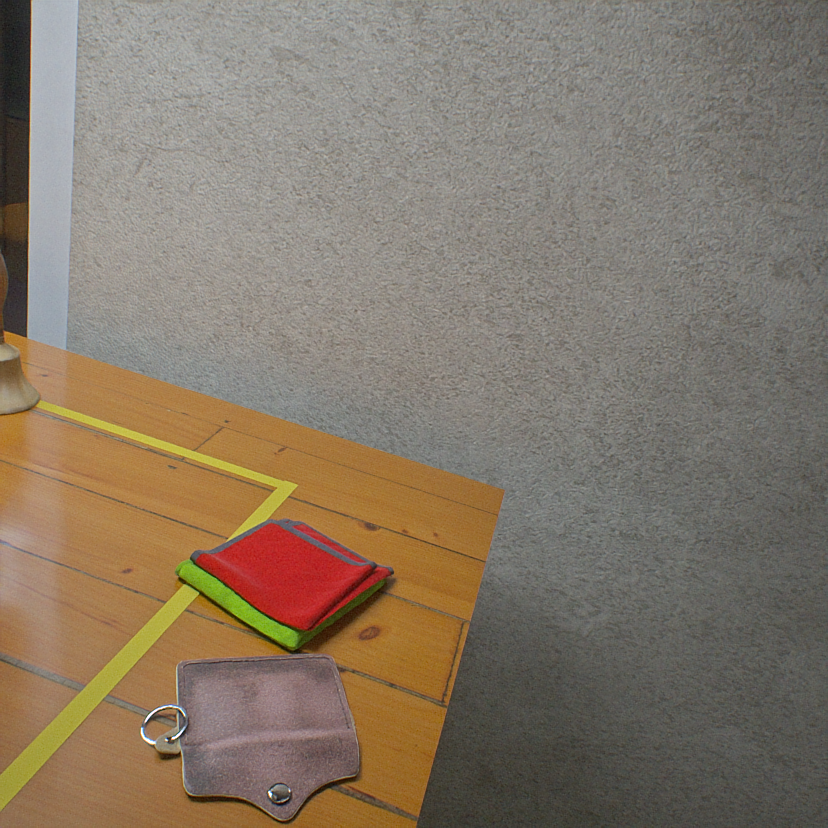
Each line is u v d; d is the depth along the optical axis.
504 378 0.854
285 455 0.783
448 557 0.676
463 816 1.114
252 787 0.414
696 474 0.842
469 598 0.626
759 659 0.906
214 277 0.895
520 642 0.979
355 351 0.886
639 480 0.860
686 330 0.788
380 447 0.924
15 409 0.736
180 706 0.448
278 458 0.774
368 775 0.443
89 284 0.938
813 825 0.973
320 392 0.916
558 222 0.780
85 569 0.553
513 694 1.011
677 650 0.928
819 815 0.965
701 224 0.748
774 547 0.851
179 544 0.605
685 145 0.726
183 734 0.435
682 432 0.828
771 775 0.961
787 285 0.750
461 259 0.817
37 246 1.035
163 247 0.896
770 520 0.840
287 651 0.522
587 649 0.958
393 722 0.485
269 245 0.864
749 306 0.765
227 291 0.897
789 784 0.959
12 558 0.546
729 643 0.907
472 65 0.745
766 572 0.864
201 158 0.846
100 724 0.434
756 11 0.674
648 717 0.973
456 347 0.855
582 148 0.749
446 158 0.783
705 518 0.858
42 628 0.491
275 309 0.891
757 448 0.815
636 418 0.835
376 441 0.922
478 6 0.725
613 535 0.892
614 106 0.729
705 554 0.873
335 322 0.879
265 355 0.916
